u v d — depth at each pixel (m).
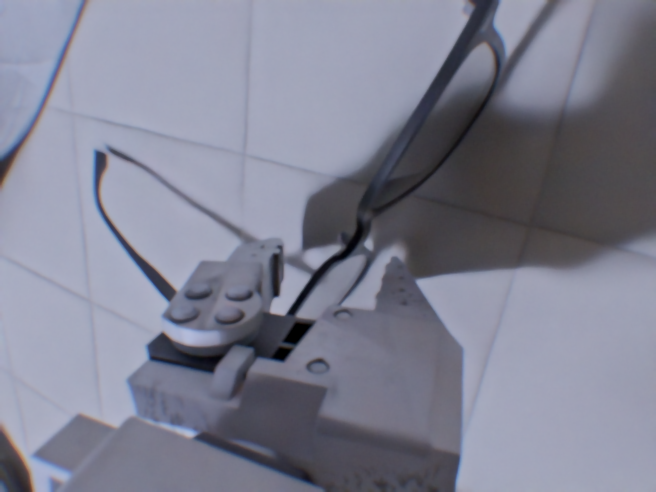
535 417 0.166
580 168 0.136
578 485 0.166
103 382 0.309
